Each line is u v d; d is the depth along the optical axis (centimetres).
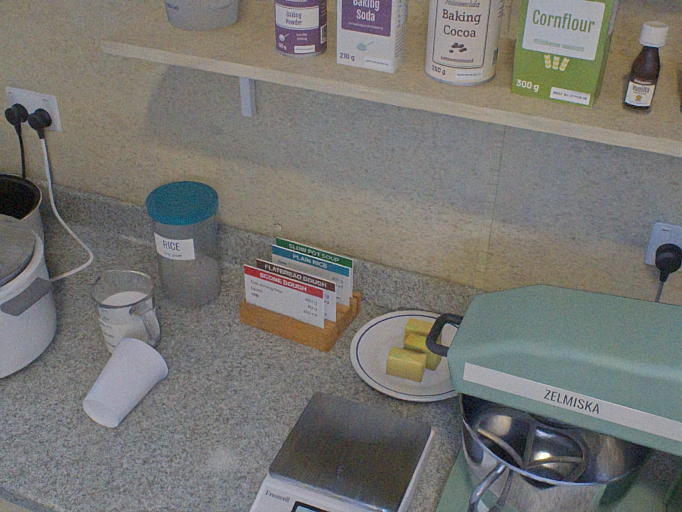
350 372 128.8
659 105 93.3
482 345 86.0
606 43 88.5
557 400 84.6
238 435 117.4
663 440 82.2
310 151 135.0
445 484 106.2
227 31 111.7
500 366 85.4
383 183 132.6
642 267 122.3
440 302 137.7
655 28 85.8
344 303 137.0
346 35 100.0
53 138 156.9
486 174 124.4
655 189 115.2
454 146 124.1
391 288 140.3
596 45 88.2
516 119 91.4
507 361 84.7
